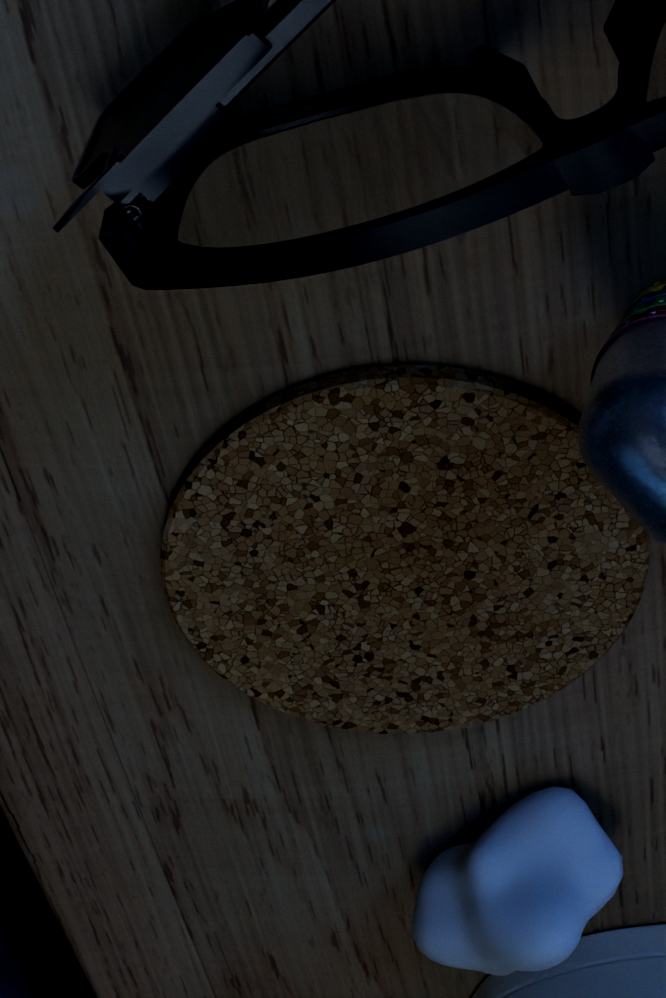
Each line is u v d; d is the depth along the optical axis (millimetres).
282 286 286
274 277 224
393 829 389
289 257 221
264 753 370
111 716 362
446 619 332
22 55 256
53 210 275
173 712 361
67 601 338
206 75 217
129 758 372
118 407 304
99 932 420
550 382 299
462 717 353
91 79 259
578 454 303
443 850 395
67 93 260
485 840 372
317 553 320
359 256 219
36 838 393
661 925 415
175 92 228
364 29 253
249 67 217
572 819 369
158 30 253
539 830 369
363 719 353
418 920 379
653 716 361
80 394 302
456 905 373
